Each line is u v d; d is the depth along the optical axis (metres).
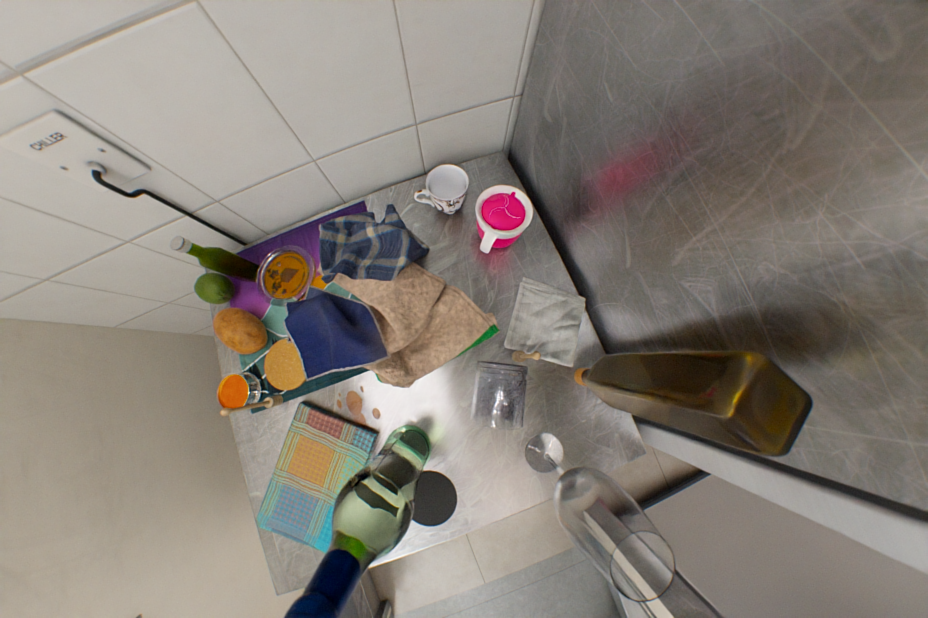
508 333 0.411
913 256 0.102
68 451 0.402
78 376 0.451
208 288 0.383
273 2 0.196
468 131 0.430
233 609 0.551
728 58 0.139
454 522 0.363
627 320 0.342
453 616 1.065
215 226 0.407
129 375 0.540
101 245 0.340
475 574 1.101
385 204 0.465
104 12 0.161
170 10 0.175
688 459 0.307
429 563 1.115
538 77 0.315
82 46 0.170
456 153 0.474
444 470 0.378
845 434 0.147
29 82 0.174
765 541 0.679
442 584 1.095
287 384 0.399
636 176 0.242
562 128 0.316
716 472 0.268
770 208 0.150
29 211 0.256
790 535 0.662
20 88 0.174
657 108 0.194
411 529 0.362
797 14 0.107
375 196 0.469
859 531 0.153
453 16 0.256
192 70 0.215
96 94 0.199
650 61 0.183
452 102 0.364
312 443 0.377
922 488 0.119
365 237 0.424
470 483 0.374
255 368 0.412
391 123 0.363
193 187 0.326
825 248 0.131
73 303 0.417
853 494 0.155
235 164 0.323
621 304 0.343
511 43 0.304
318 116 0.310
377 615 1.008
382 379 0.381
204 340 0.778
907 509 0.133
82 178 0.247
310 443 0.378
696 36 0.149
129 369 0.544
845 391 0.141
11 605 0.290
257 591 0.623
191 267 0.472
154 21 0.176
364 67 0.276
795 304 0.154
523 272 0.434
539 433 0.386
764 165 0.145
